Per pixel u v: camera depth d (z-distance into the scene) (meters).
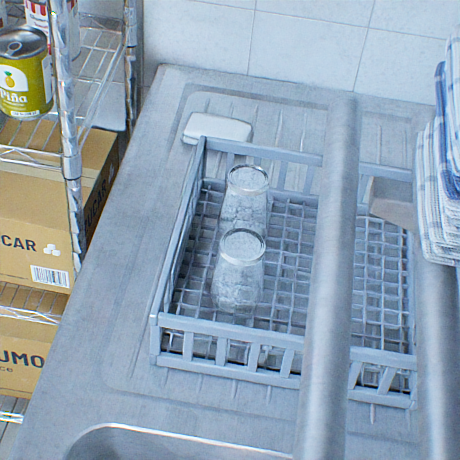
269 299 1.091
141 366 0.996
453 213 0.418
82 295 1.059
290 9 1.347
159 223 1.175
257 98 1.414
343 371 0.393
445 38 1.342
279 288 1.106
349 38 1.370
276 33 1.385
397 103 1.431
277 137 1.339
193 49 1.434
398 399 0.969
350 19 1.343
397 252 1.176
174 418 0.941
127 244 1.131
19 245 1.373
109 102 1.553
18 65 1.103
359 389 0.972
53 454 0.895
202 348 1.023
